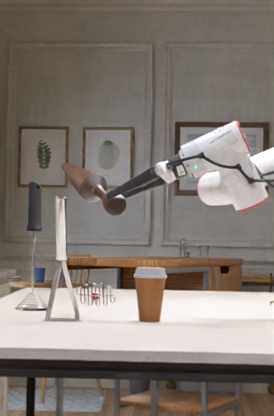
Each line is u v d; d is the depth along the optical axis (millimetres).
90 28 6545
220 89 6445
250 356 1465
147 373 1481
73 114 6522
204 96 6452
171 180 2007
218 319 2110
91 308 2380
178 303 2645
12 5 6581
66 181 6478
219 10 6461
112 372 1483
